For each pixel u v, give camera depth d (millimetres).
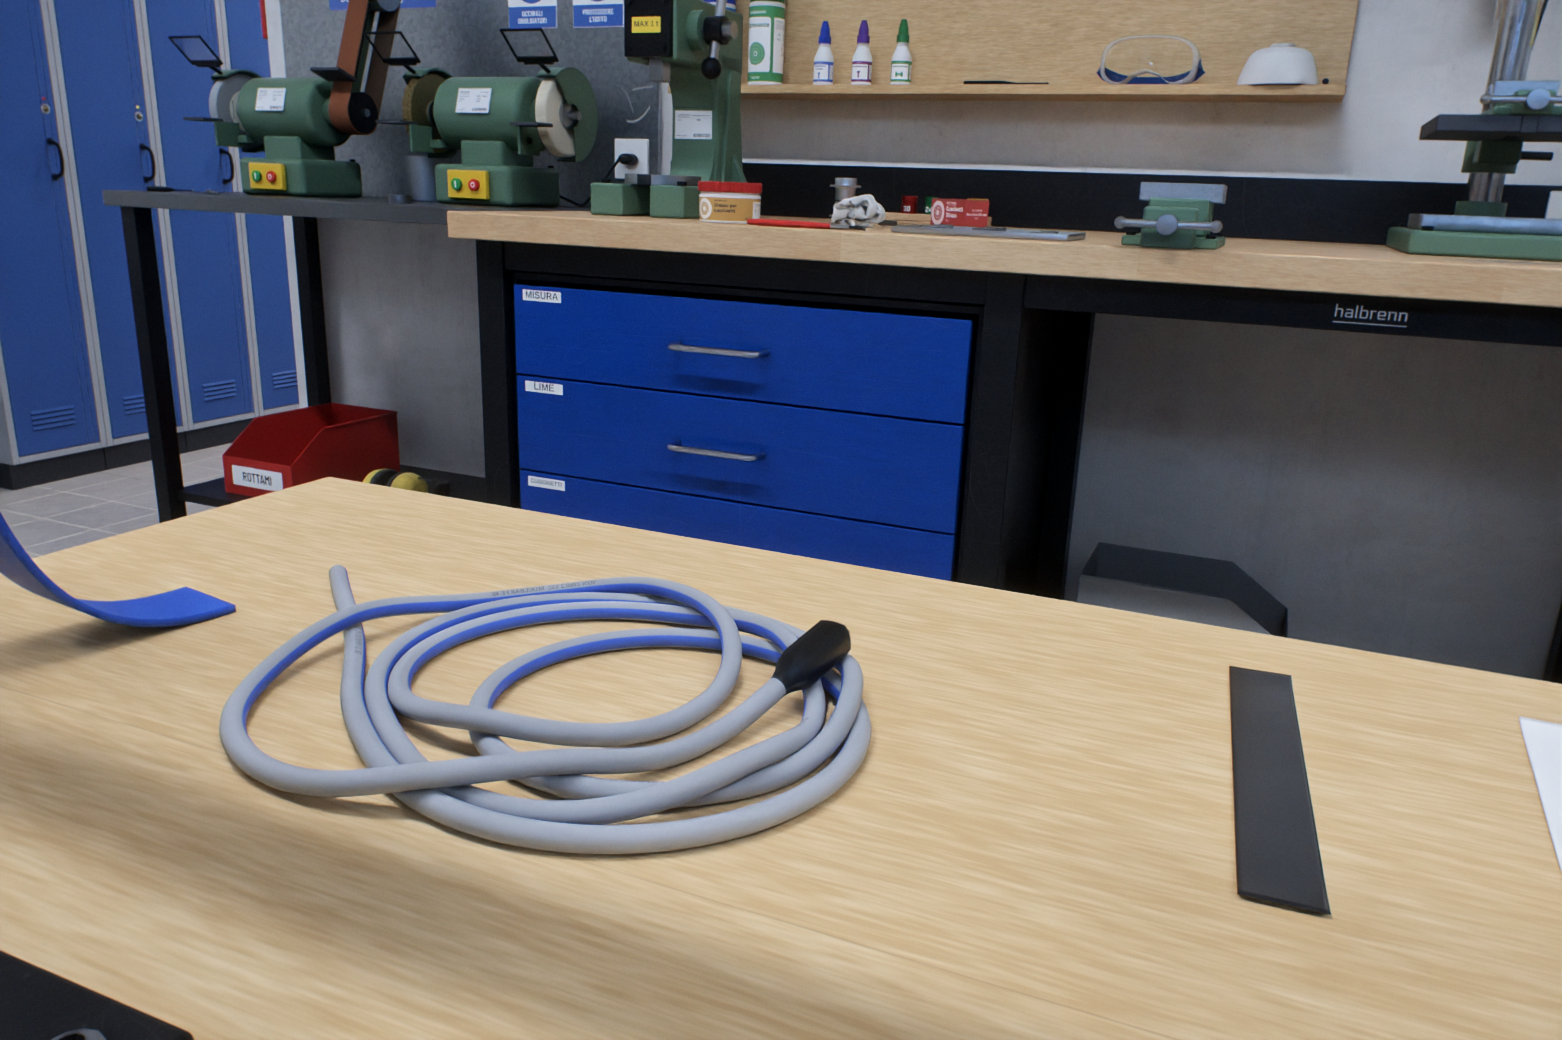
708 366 1642
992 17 1987
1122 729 327
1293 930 238
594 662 359
